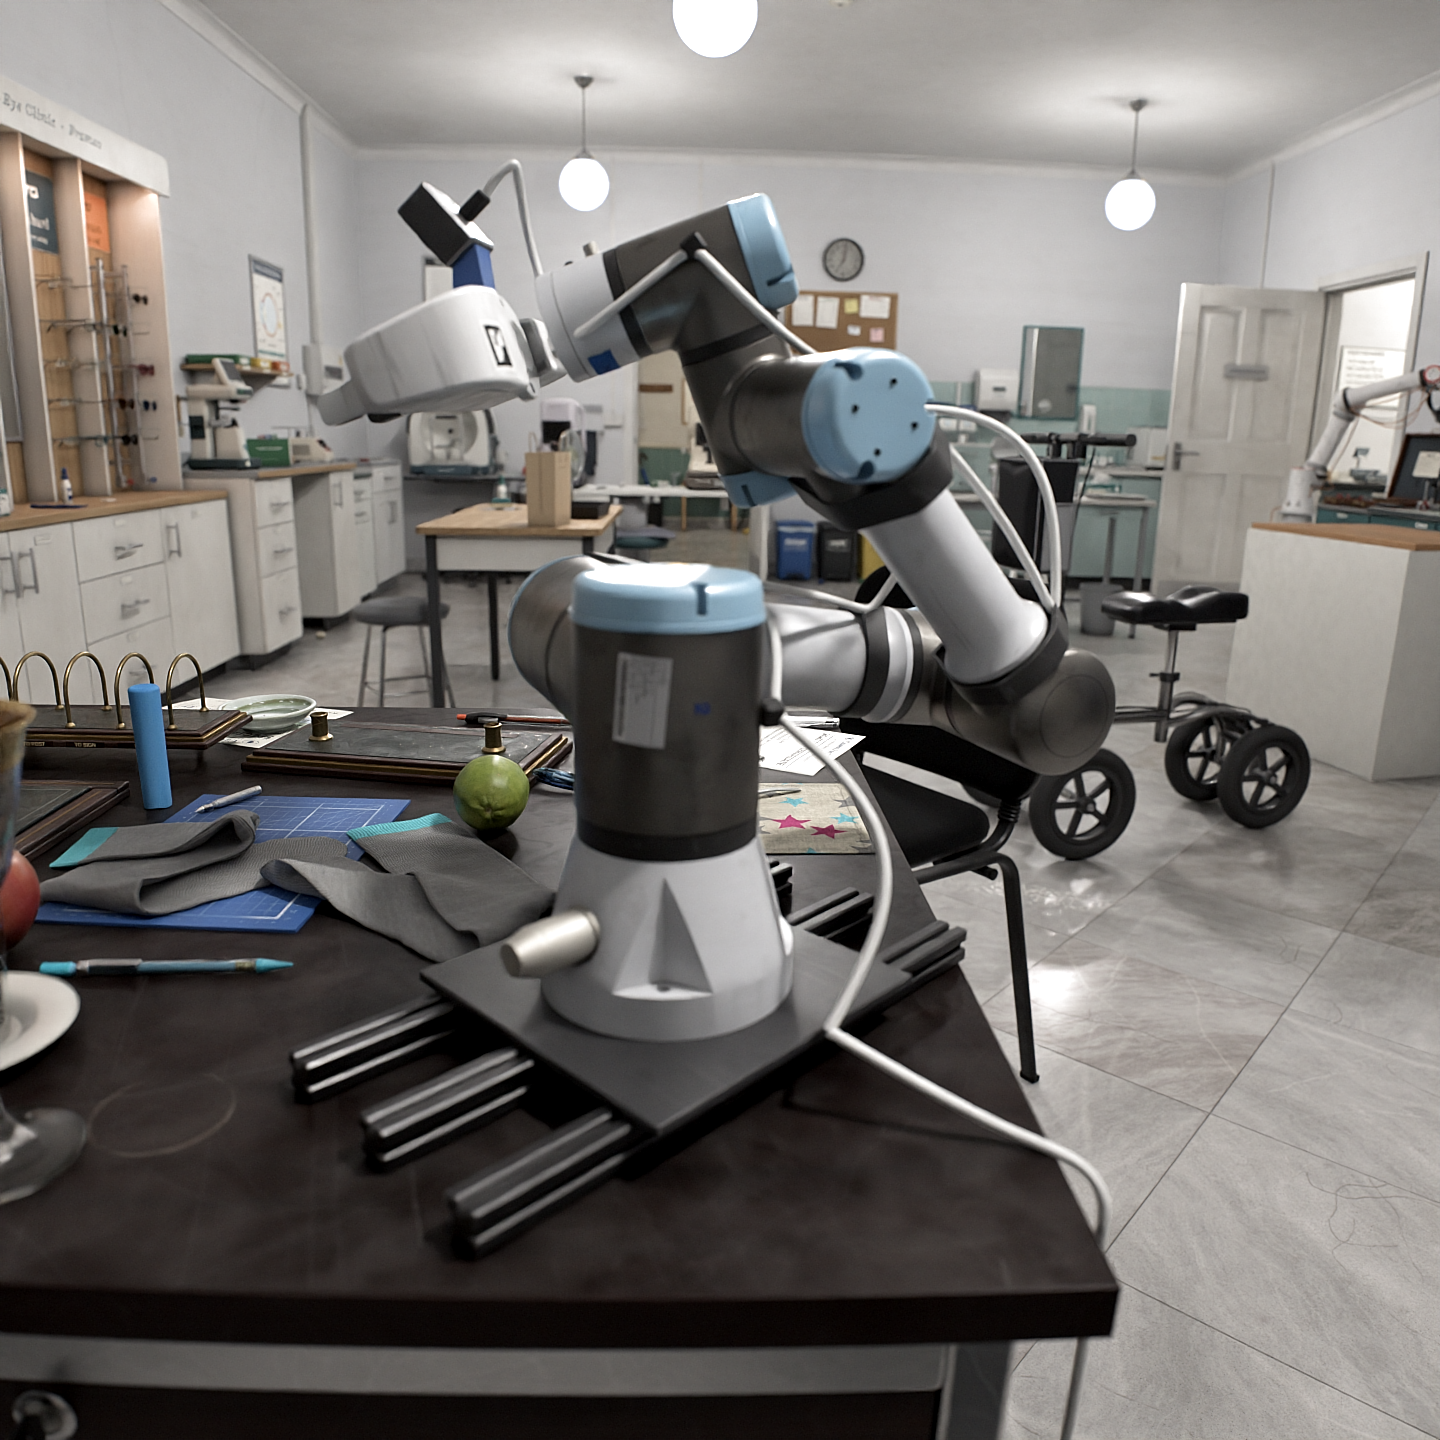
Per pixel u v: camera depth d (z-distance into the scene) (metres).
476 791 0.778
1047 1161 0.446
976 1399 0.420
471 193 7.511
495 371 0.538
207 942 0.623
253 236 5.716
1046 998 2.057
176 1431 0.416
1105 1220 0.442
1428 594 3.298
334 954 0.614
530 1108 0.477
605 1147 0.424
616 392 7.911
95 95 4.078
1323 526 3.865
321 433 6.918
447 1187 0.424
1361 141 6.004
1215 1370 1.204
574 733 0.499
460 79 5.941
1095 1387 1.184
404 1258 0.385
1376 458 7.770
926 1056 0.524
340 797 0.878
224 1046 0.517
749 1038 0.489
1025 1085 1.774
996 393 7.823
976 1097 0.491
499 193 7.518
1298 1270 1.357
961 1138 0.461
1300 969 2.175
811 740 0.503
